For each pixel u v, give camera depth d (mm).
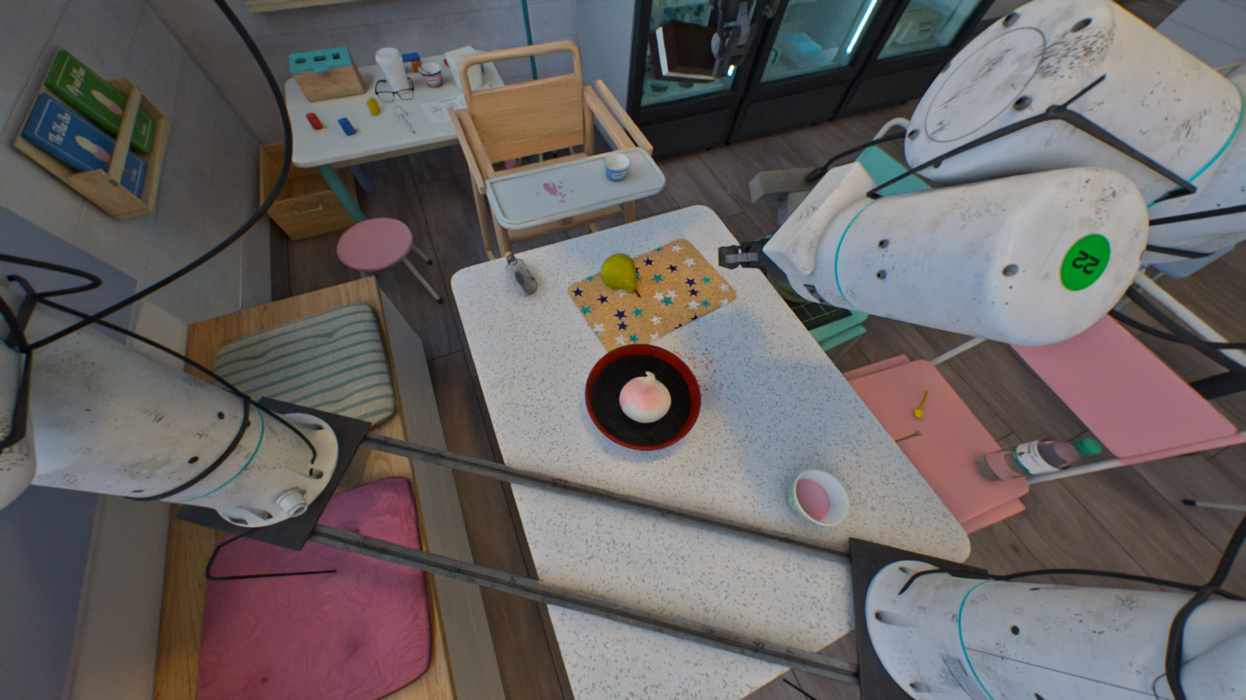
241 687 642
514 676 1039
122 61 1173
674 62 488
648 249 813
